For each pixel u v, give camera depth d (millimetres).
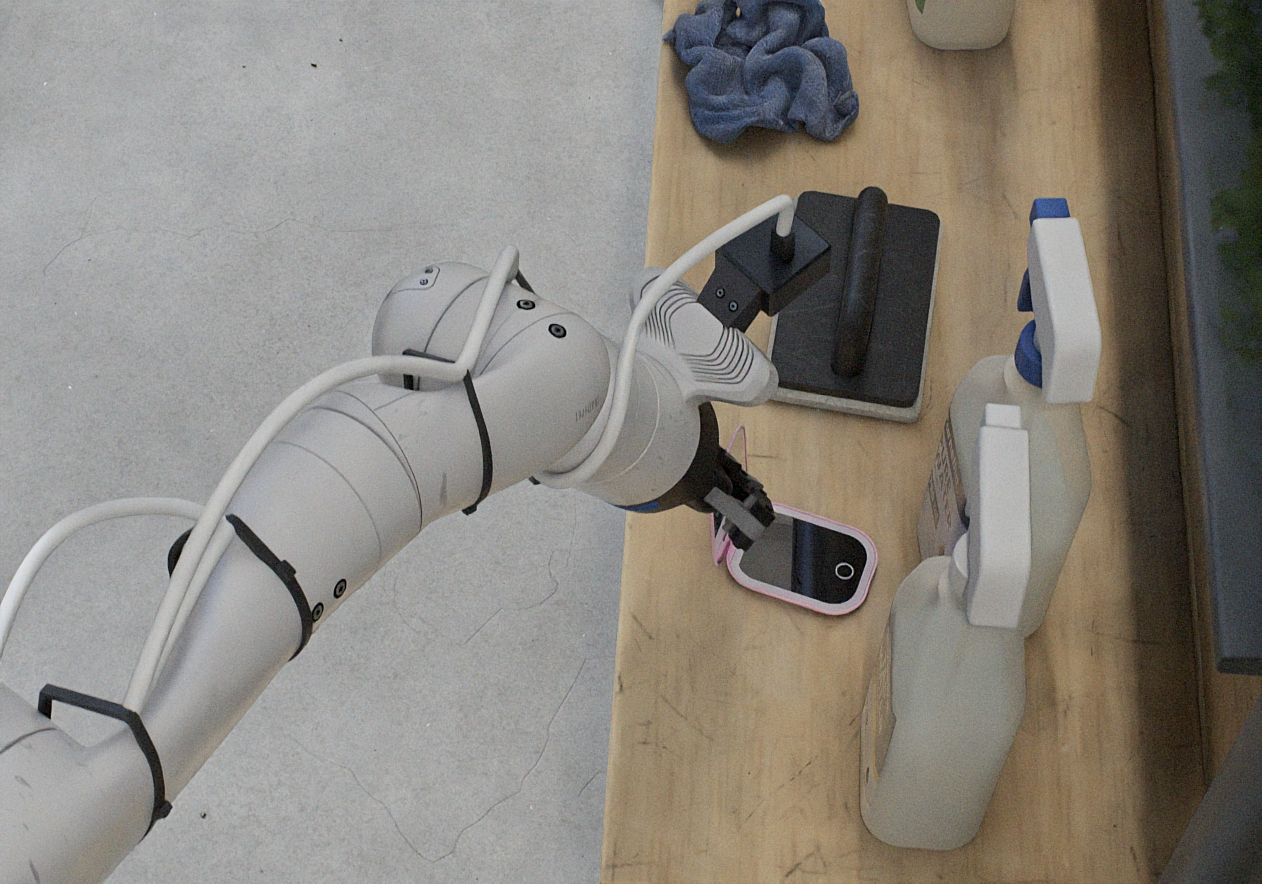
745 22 1664
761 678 1409
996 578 1152
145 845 1998
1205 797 971
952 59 1682
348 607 2130
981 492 1168
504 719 2079
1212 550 1141
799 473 1488
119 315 2287
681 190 1605
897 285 1548
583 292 2333
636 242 2369
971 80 1672
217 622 955
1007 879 1349
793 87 1643
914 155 1633
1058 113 1660
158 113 2424
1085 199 1620
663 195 1602
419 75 2471
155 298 2300
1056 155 1639
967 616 1175
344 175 2394
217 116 2426
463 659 2108
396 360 990
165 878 1983
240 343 2277
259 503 992
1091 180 1629
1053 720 1405
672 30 1661
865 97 1659
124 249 2329
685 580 1442
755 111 1611
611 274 2346
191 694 933
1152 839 1367
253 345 2277
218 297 2305
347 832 2014
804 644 1423
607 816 1356
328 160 2403
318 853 2002
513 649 2116
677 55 1670
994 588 1156
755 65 1626
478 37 2504
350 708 2076
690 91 1627
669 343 1246
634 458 1202
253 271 2324
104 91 2436
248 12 2504
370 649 2108
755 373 1224
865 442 1503
